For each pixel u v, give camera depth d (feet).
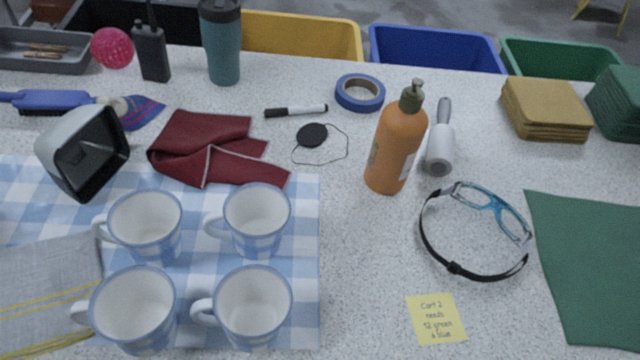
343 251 2.313
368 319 2.085
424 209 2.565
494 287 2.280
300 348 1.955
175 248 2.094
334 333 2.021
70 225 2.216
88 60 3.017
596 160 3.033
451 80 3.451
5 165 2.410
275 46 4.914
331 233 2.378
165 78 2.978
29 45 3.091
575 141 3.101
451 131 2.806
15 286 1.968
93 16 4.573
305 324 2.029
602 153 3.090
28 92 2.650
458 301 2.203
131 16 4.617
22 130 2.591
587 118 3.047
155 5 4.539
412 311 2.135
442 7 10.550
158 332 1.697
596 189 2.846
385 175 2.455
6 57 2.803
